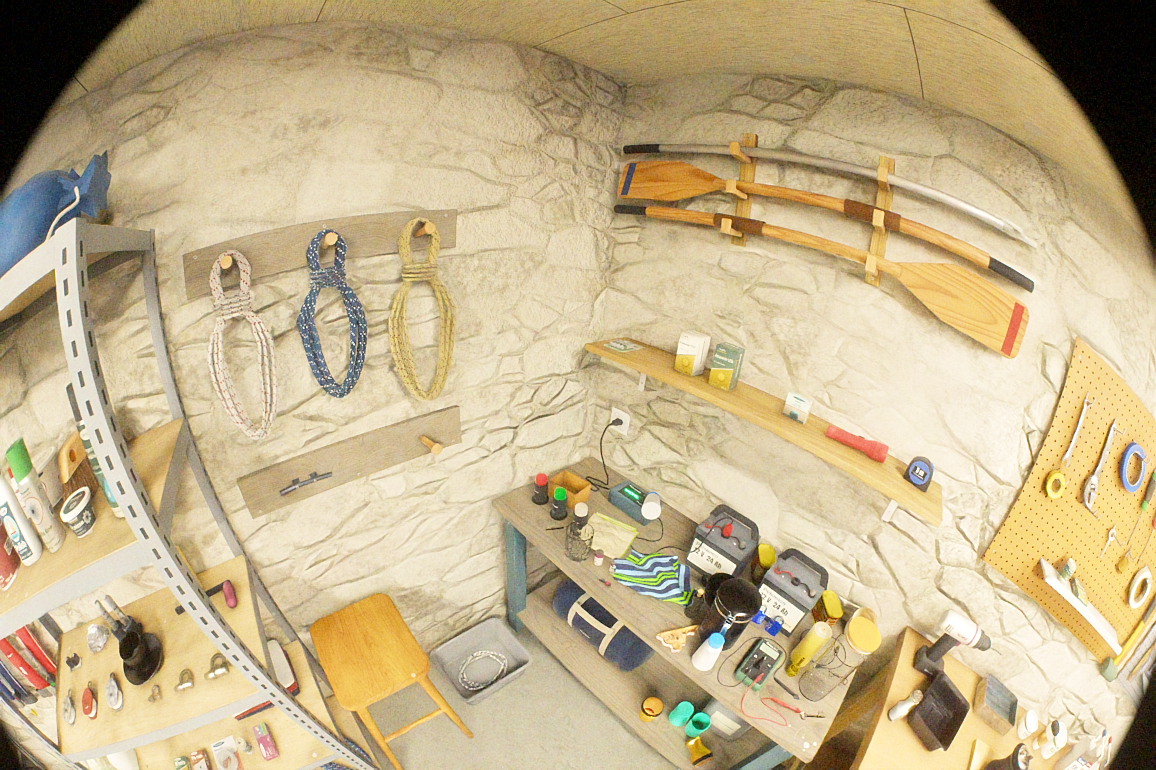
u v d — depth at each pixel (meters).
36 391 0.218
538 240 1.038
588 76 0.804
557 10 0.452
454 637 1.640
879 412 0.767
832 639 0.910
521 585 1.600
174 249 0.420
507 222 0.945
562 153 0.923
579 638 1.596
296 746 0.729
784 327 0.903
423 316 0.928
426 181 0.743
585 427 1.587
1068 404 0.303
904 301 0.626
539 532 1.263
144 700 0.365
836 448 0.760
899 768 0.440
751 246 0.883
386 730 1.249
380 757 1.140
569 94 0.813
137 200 0.287
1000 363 0.464
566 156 0.936
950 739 0.409
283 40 0.292
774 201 0.776
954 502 0.640
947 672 0.614
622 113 0.952
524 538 1.463
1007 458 0.495
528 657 1.529
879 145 0.489
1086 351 0.220
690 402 1.223
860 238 0.650
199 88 0.236
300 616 1.026
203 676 0.495
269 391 0.677
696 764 1.061
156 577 0.614
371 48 0.441
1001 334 0.415
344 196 0.639
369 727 0.901
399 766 1.057
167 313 0.470
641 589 1.067
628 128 0.978
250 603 0.693
